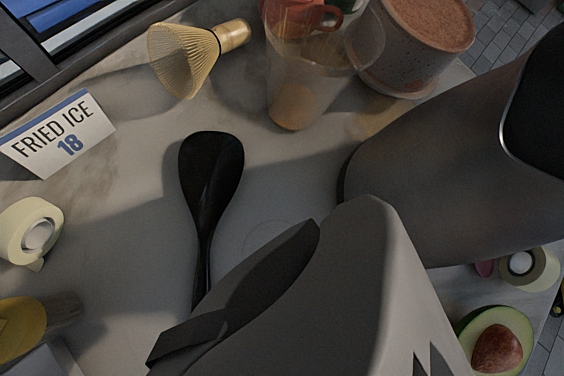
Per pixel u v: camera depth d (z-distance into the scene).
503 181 0.115
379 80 0.298
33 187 0.237
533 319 0.280
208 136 0.272
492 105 0.116
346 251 0.067
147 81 0.288
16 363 0.184
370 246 0.063
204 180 0.265
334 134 0.305
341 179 0.272
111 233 0.239
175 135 0.276
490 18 1.638
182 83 0.294
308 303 0.057
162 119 0.279
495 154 0.107
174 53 0.283
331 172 0.291
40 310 0.162
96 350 0.208
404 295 0.051
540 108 0.100
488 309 0.231
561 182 0.092
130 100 0.279
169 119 0.280
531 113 0.102
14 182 0.235
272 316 0.060
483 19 1.617
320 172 0.289
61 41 0.580
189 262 0.244
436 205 0.163
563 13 1.807
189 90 0.293
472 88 0.148
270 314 0.061
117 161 0.259
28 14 0.554
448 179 0.149
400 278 0.052
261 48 0.324
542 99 0.099
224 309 0.073
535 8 1.709
